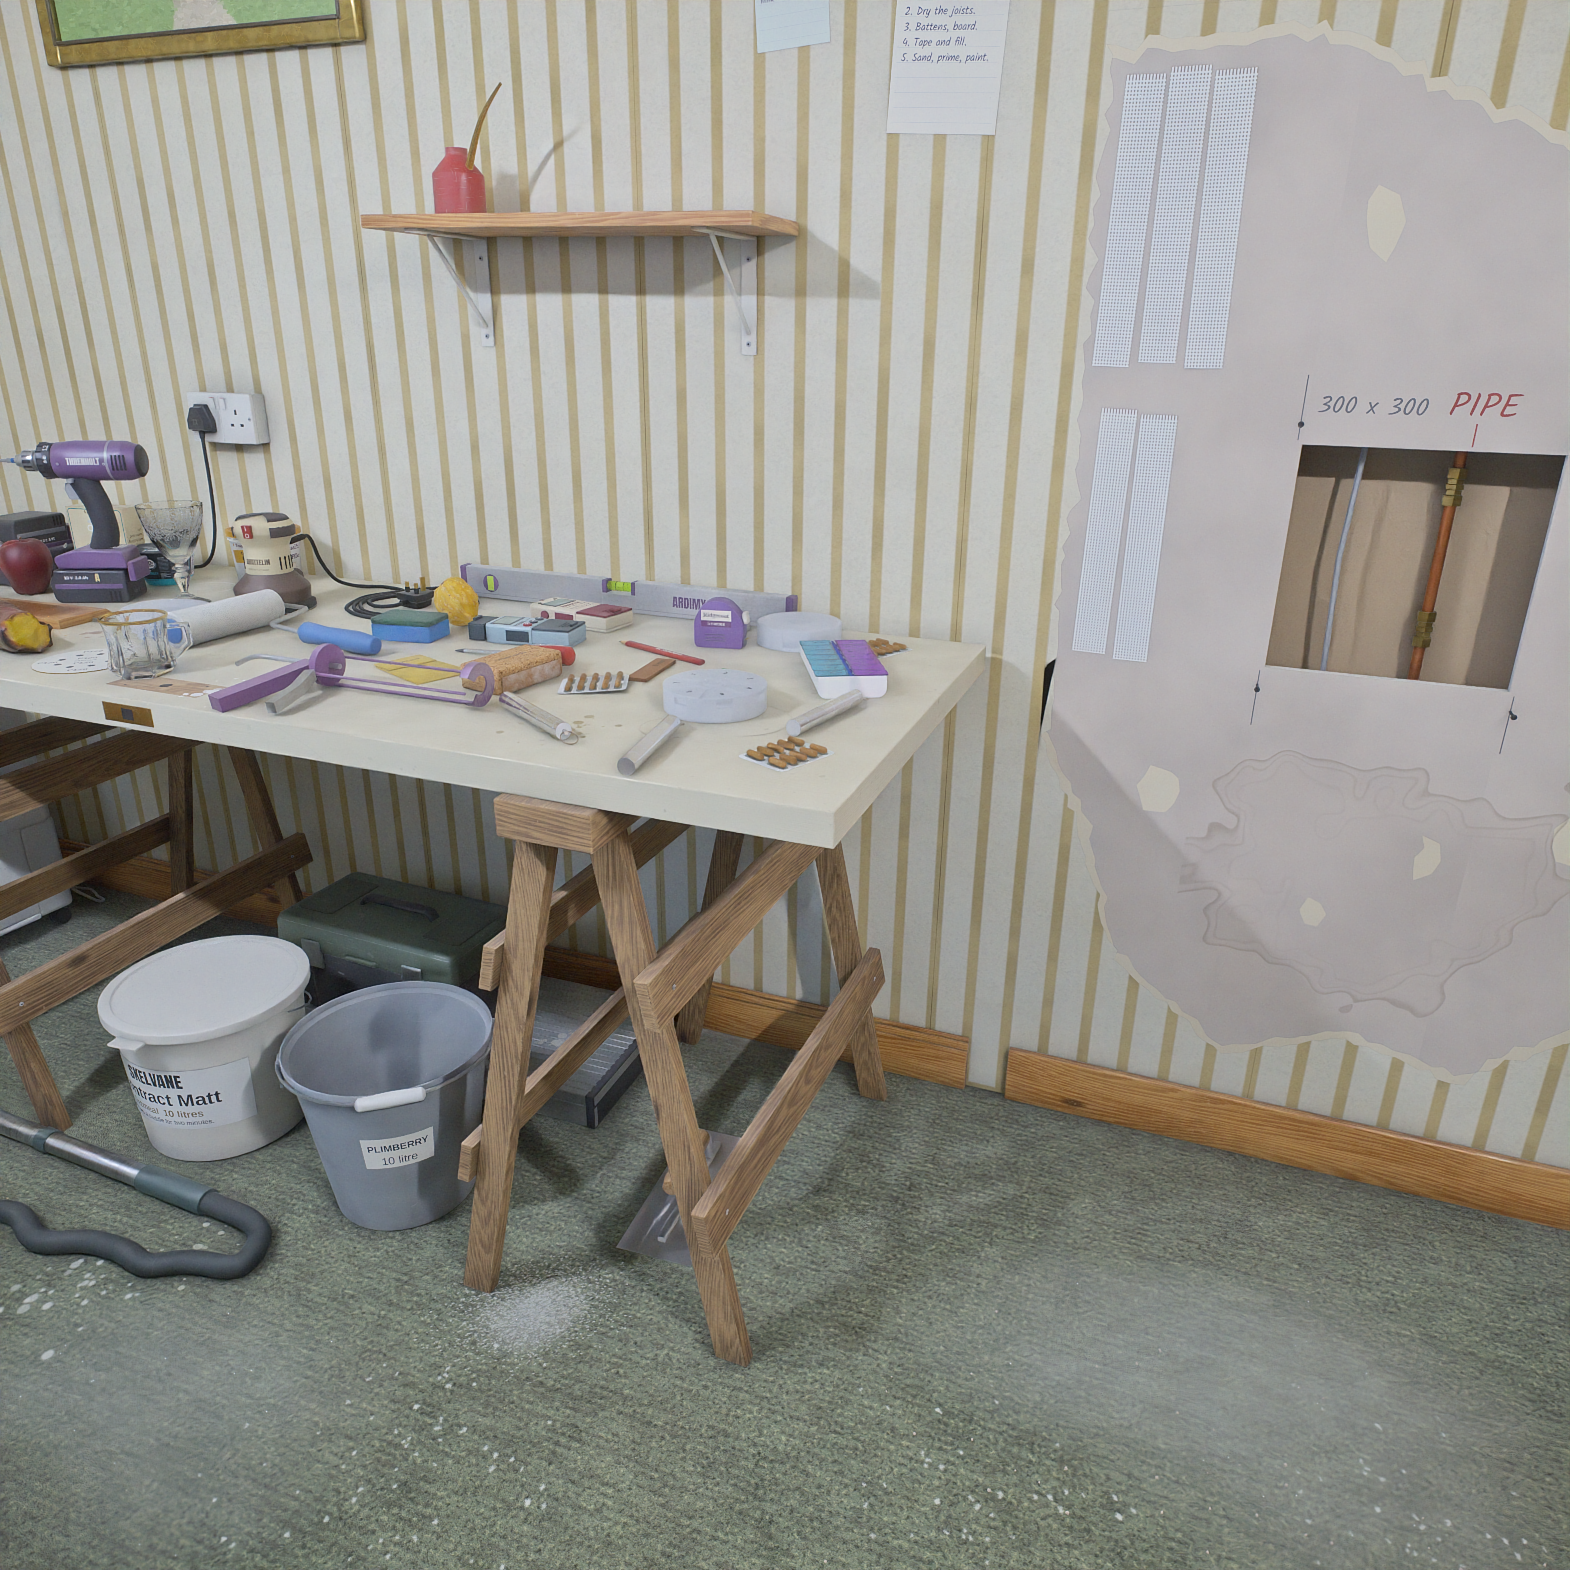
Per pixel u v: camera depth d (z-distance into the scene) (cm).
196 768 243.4
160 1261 156.1
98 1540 123.1
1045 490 161.8
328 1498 127.9
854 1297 155.6
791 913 201.3
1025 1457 133.7
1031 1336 149.9
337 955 201.1
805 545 177.4
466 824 221.4
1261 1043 177.9
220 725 134.5
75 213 206.2
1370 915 165.3
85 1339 147.4
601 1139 185.3
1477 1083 167.8
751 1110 192.7
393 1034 179.5
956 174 152.3
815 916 199.7
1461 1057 167.5
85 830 263.7
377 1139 156.6
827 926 199.5
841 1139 186.1
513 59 168.4
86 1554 121.7
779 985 207.4
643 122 164.7
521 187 174.5
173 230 199.9
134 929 197.1
